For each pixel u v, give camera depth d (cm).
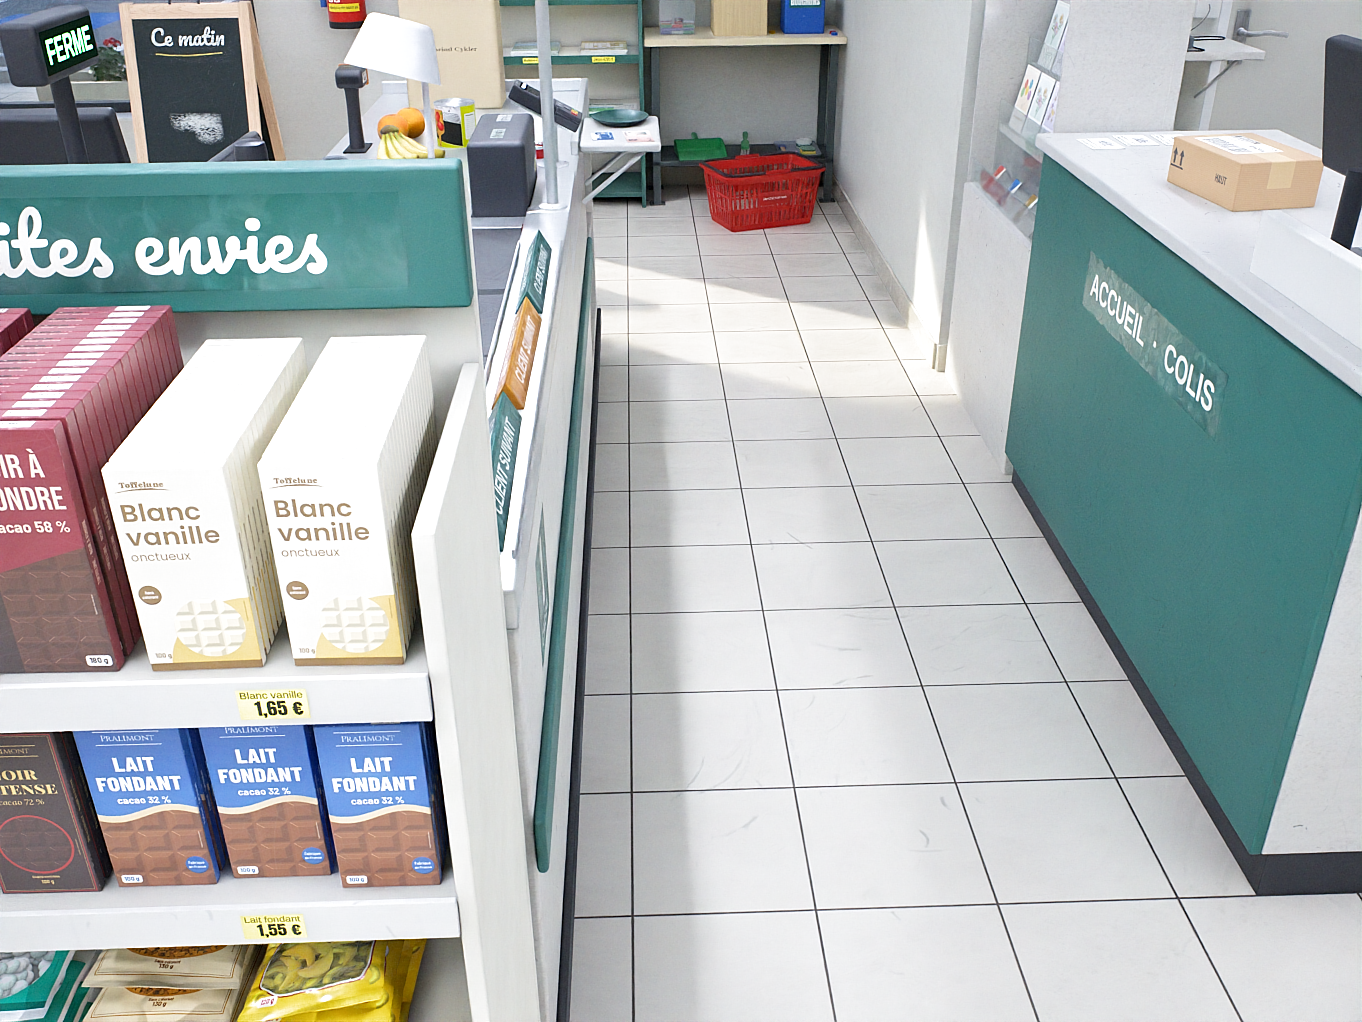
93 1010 111.9
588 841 220.1
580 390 252.4
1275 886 206.8
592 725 248.6
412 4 344.2
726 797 229.8
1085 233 270.4
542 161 297.4
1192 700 223.1
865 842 219.3
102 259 103.2
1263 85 375.2
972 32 359.5
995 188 369.1
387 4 582.0
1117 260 252.8
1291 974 193.4
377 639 90.7
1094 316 266.1
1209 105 371.7
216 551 86.9
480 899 103.3
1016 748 241.3
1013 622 279.5
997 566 300.7
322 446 86.3
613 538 314.1
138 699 89.7
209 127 544.0
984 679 260.9
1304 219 229.3
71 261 103.2
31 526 85.5
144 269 103.7
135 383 95.5
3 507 84.7
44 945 100.8
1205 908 205.3
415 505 98.3
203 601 88.7
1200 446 217.5
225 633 90.1
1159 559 235.8
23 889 101.8
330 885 102.6
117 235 102.3
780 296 475.3
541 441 166.5
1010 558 303.9
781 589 292.4
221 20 533.3
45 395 86.8
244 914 100.0
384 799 98.0
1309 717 190.0
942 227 395.7
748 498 332.3
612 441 363.9
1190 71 366.9
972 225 368.0
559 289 213.9
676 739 244.6
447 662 89.9
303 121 605.7
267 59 591.6
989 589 291.7
